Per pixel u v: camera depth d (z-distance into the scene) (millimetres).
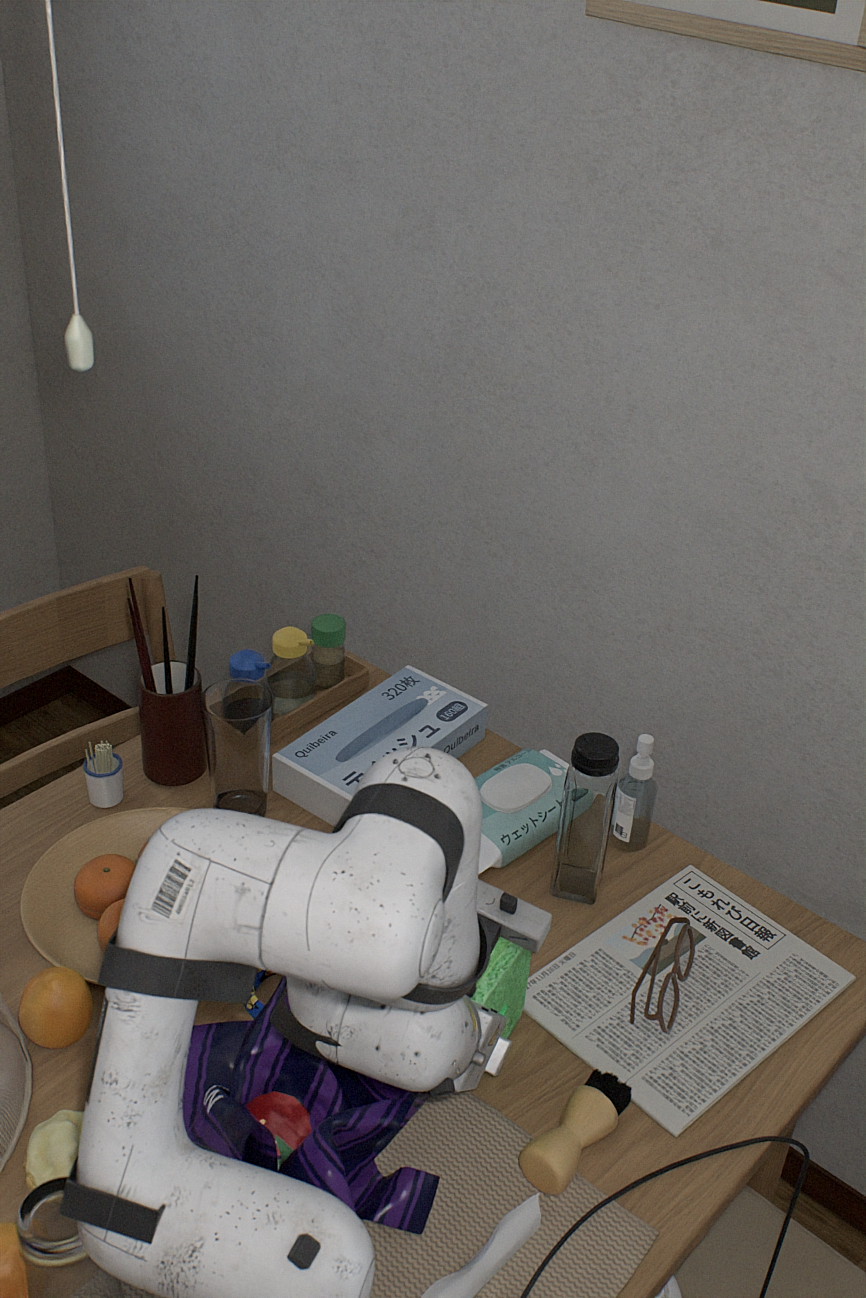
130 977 748
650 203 1475
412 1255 1052
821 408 1437
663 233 1479
